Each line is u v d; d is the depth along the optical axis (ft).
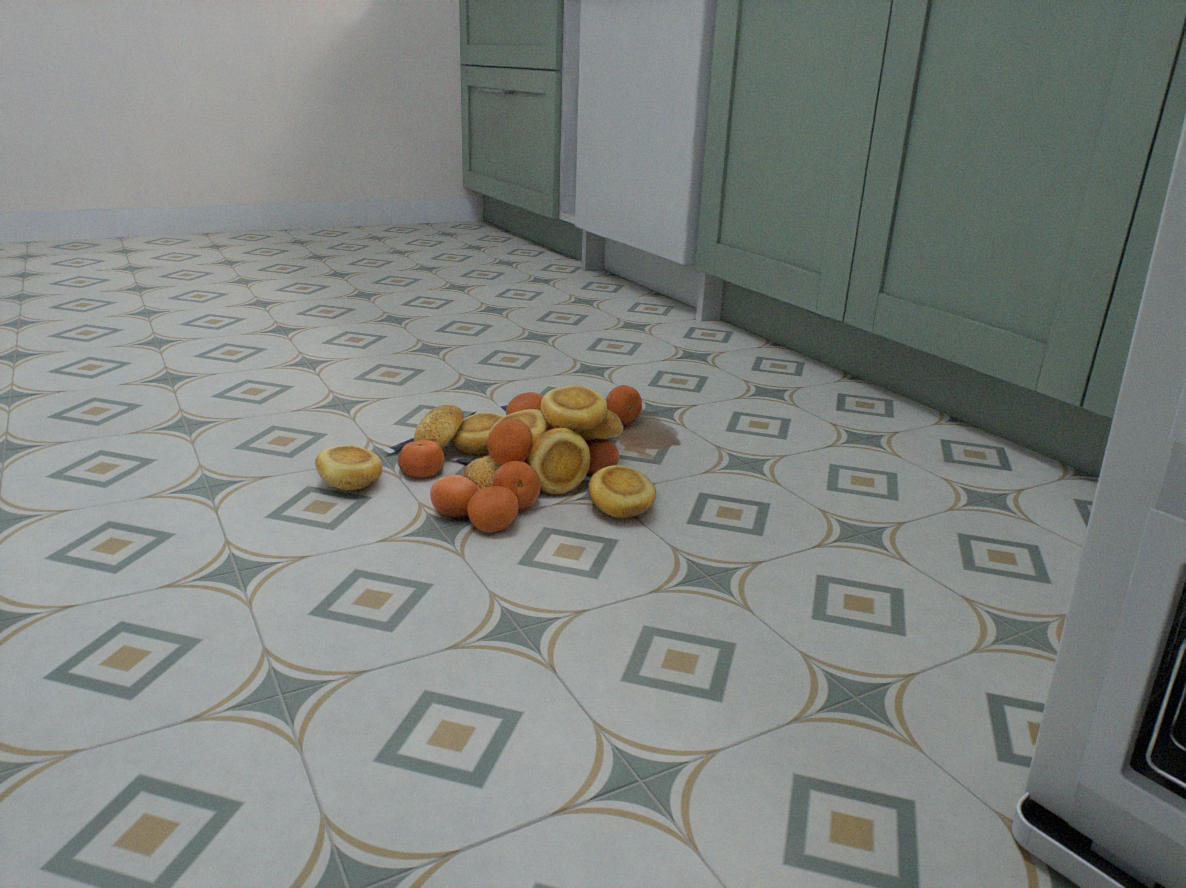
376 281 6.345
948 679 2.406
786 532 3.136
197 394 4.149
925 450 3.875
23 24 6.638
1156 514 1.492
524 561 2.884
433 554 2.902
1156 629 1.555
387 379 4.444
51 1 6.668
